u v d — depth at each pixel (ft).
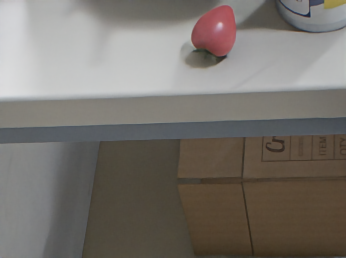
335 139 3.730
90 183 4.927
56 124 1.891
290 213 3.859
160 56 1.825
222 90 1.759
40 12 1.945
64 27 1.911
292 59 1.763
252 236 4.033
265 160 3.739
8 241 3.735
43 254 4.163
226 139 3.826
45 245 4.191
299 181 3.676
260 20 1.826
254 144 3.788
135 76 1.811
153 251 4.278
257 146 3.780
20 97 1.839
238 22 1.834
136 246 4.308
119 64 1.833
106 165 4.572
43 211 4.165
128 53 1.844
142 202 4.425
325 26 1.771
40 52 1.887
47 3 1.954
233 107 1.791
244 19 1.835
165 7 1.889
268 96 1.755
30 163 3.996
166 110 1.819
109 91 1.804
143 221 4.370
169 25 1.862
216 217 3.943
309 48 1.769
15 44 1.911
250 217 3.914
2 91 1.852
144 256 4.273
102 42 1.871
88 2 1.934
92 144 4.968
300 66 1.751
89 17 1.912
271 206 3.832
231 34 1.747
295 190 3.723
